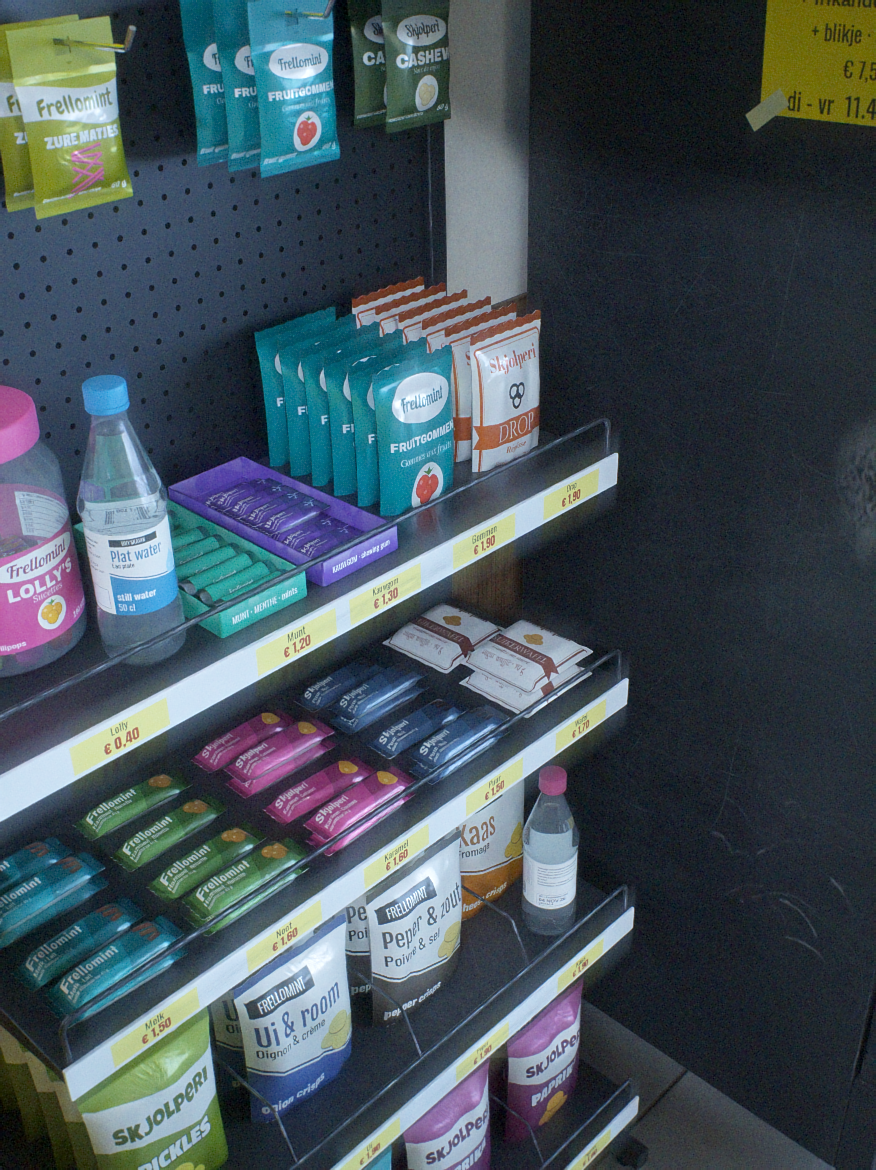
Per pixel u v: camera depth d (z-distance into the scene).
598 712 1.413
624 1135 1.823
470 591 1.746
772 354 1.346
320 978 1.297
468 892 1.479
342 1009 1.339
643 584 1.599
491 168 1.493
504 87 1.462
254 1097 1.321
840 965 1.613
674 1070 1.962
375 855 1.207
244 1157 1.307
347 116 1.265
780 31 1.204
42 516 1.060
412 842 1.241
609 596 1.648
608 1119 1.707
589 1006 2.069
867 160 1.196
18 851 1.200
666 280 1.402
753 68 1.239
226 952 1.114
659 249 1.393
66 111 0.953
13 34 0.916
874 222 1.214
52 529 1.062
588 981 2.000
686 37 1.275
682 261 1.379
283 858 1.161
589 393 1.541
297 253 1.280
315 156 1.094
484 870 1.547
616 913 1.582
